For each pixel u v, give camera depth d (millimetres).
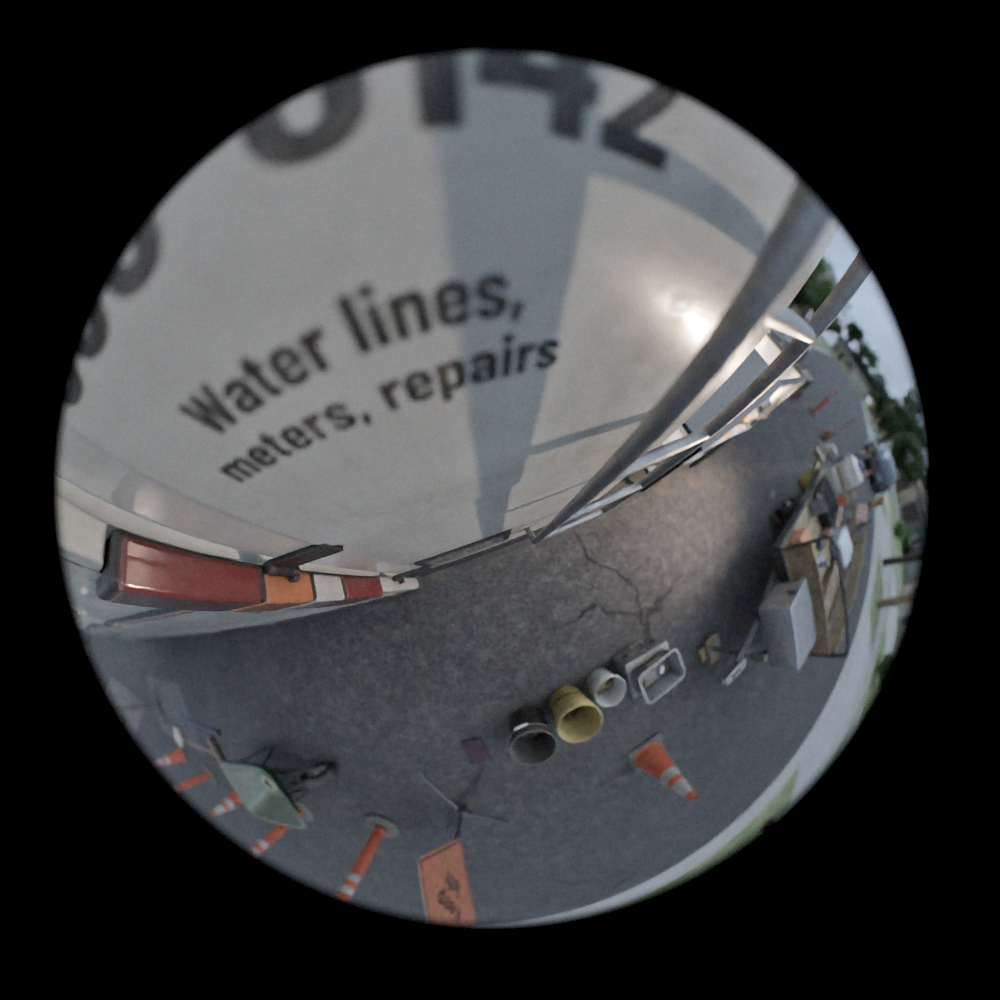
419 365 131
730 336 88
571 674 1407
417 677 1404
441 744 1187
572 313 128
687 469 2005
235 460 117
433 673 1422
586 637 1509
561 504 756
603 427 311
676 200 50
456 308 105
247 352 70
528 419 231
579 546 1763
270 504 181
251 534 217
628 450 238
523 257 87
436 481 282
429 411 172
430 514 394
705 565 1651
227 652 1262
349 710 1248
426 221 59
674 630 1469
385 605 1601
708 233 66
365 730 1188
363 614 1567
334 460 175
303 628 1483
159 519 102
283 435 126
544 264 92
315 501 214
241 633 1376
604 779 980
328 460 171
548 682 1392
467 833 749
